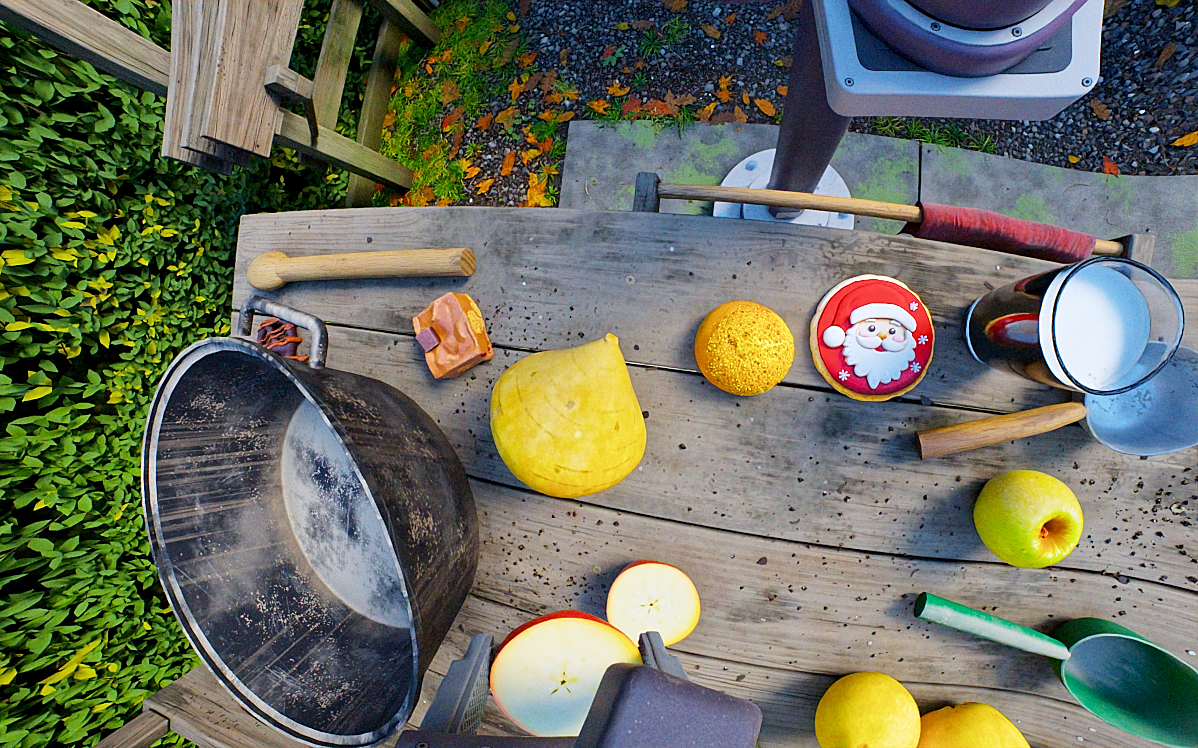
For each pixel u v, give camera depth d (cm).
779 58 110.8
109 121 73.1
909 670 33.3
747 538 36.5
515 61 129.9
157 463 35.3
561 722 20.3
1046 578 30.0
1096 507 28.8
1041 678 30.2
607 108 123.6
